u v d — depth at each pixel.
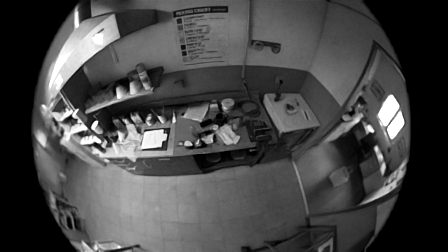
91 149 1.242
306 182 1.525
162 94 1.181
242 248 0.945
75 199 0.843
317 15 0.503
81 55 0.197
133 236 0.947
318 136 1.127
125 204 1.271
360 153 1.639
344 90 0.664
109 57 0.645
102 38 0.215
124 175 1.583
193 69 1.019
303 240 0.920
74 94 0.478
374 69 0.729
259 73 1.137
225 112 1.212
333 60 0.686
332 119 0.885
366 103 1.351
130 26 0.298
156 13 0.509
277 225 1.182
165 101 1.232
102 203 1.140
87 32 0.136
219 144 0.998
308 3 0.424
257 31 0.765
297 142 1.281
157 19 0.555
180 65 0.959
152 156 0.933
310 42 0.794
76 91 0.502
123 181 1.513
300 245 0.874
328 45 0.664
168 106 1.283
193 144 0.960
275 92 1.377
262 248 0.918
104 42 0.237
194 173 1.549
